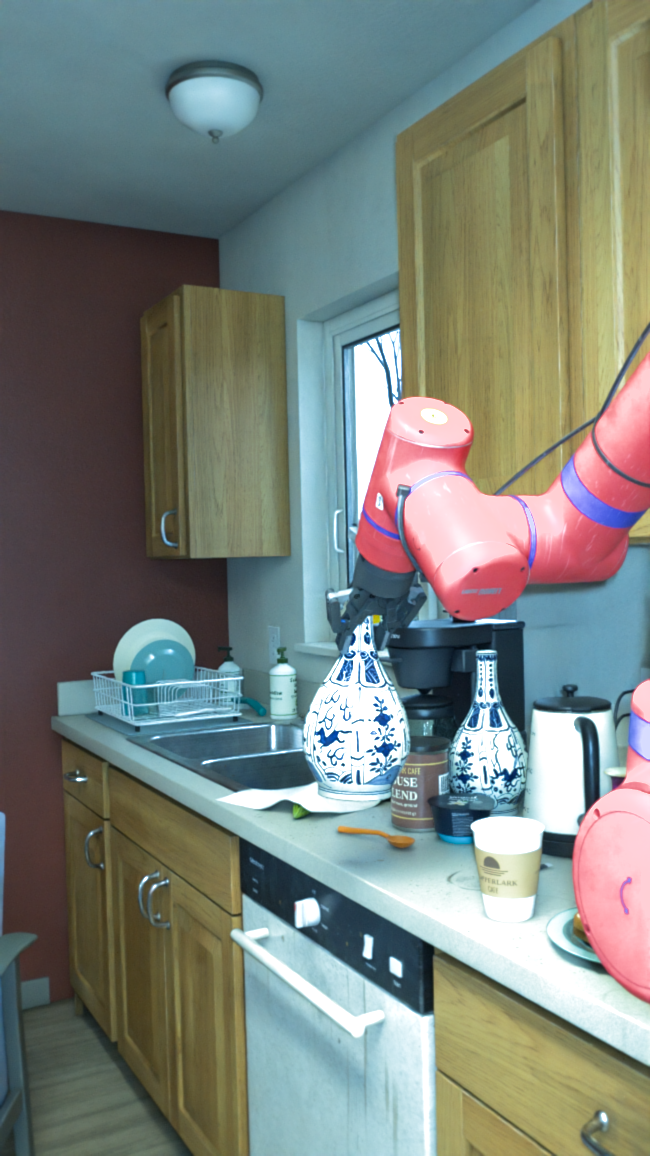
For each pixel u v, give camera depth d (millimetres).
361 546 1228
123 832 2477
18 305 3085
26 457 3101
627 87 1335
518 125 1531
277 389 2966
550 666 2007
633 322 1341
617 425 1004
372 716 1309
